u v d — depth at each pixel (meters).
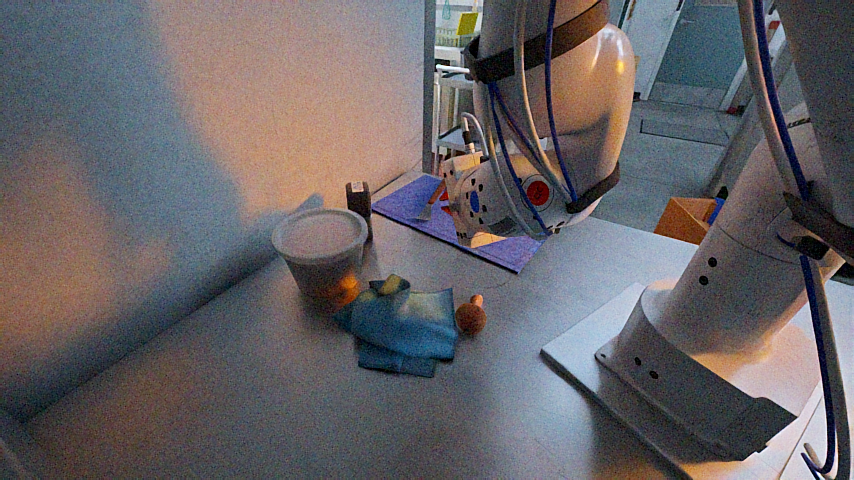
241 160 0.447
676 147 3.600
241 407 0.338
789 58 2.151
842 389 0.198
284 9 0.434
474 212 0.329
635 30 4.871
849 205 0.151
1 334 0.303
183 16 0.346
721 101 4.805
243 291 0.466
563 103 0.247
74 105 0.298
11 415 0.326
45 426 0.319
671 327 0.323
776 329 0.281
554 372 0.379
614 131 0.275
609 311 0.442
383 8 0.585
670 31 4.689
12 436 0.253
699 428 0.312
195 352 0.387
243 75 0.416
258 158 0.468
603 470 0.302
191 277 0.438
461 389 0.359
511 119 0.250
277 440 0.314
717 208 1.995
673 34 4.701
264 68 0.436
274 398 0.346
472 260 0.533
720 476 0.292
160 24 0.332
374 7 0.566
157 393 0.347
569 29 0.218
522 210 0.288
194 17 0.354
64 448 0.304
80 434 0.314
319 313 0.438
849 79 0.124
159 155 0.365
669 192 2.757
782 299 0.260
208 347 0.393
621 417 0.331
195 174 0.403
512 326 0.429
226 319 0.426
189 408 0.336
